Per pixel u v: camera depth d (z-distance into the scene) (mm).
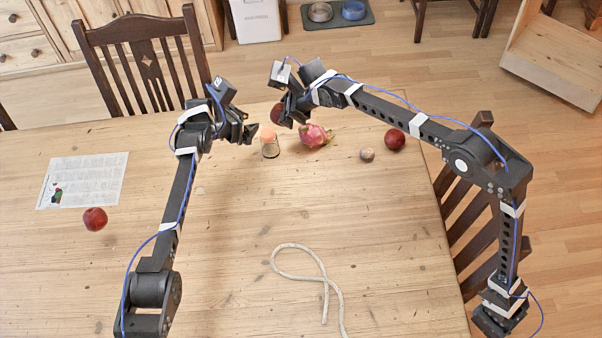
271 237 1253
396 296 1135
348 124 1475
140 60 1477
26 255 1253
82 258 1241
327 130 1465
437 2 3070
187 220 1298
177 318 1130
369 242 1228
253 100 2601
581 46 2428
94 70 1474
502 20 2930
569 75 2294
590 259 1919
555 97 2502
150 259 758
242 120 1133
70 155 1466
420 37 2780
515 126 2391
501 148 779
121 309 657
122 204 1342
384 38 2863
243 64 2787
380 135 1441
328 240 1238
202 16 2634
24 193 1385
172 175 1394
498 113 2450
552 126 2378
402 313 1109
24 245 1273
